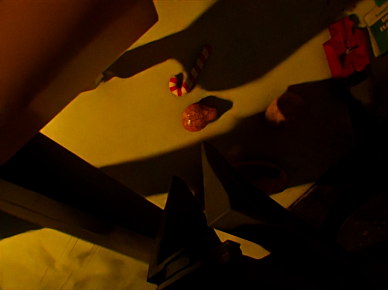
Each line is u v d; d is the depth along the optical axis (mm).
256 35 244
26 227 274
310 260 123
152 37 234
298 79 267
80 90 73
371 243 375
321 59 261
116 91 251
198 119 241
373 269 385
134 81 249
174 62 246
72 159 1174
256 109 276
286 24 243
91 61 56
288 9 238
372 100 212
